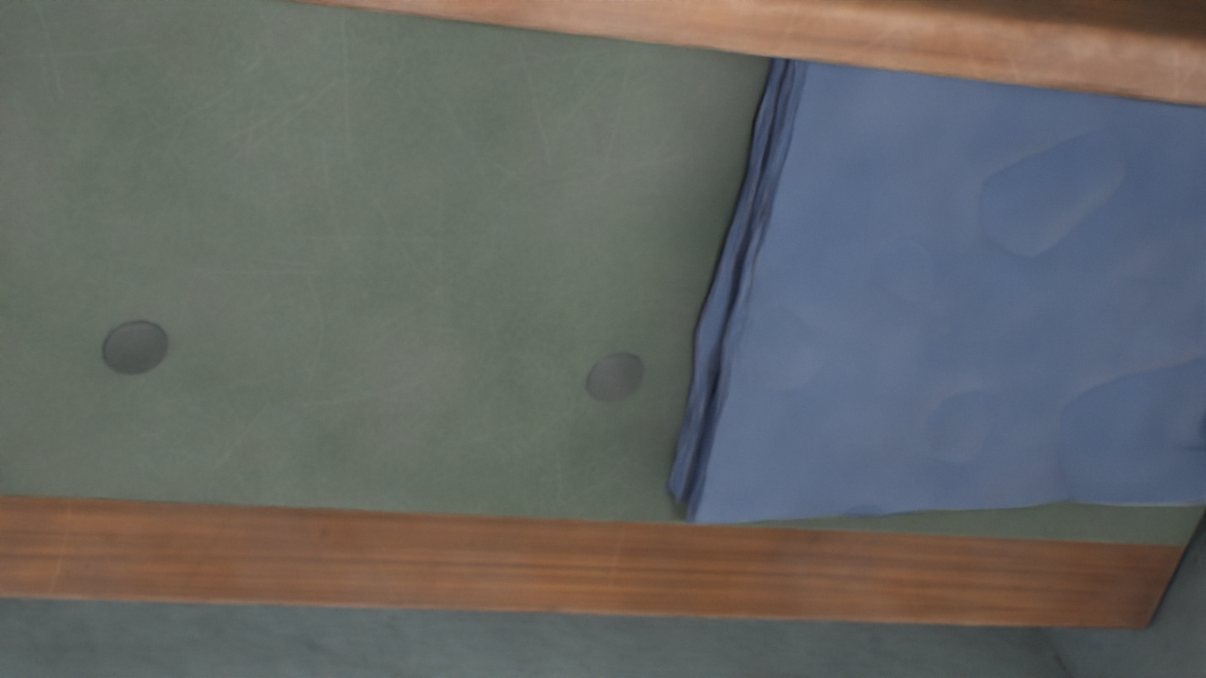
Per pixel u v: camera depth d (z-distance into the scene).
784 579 1.105
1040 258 0.971
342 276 0.926
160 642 1.086
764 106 0.926
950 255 0.958
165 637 1.089
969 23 0.564
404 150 0.905
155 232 0.895
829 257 0.942
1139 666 1.190
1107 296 0.989
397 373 0.954
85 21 0.846
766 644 1.191
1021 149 0.940
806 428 0.983
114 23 0.850
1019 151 0.941
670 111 0.926
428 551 1.044
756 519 1.000
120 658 1.072
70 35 0.848
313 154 0.896
